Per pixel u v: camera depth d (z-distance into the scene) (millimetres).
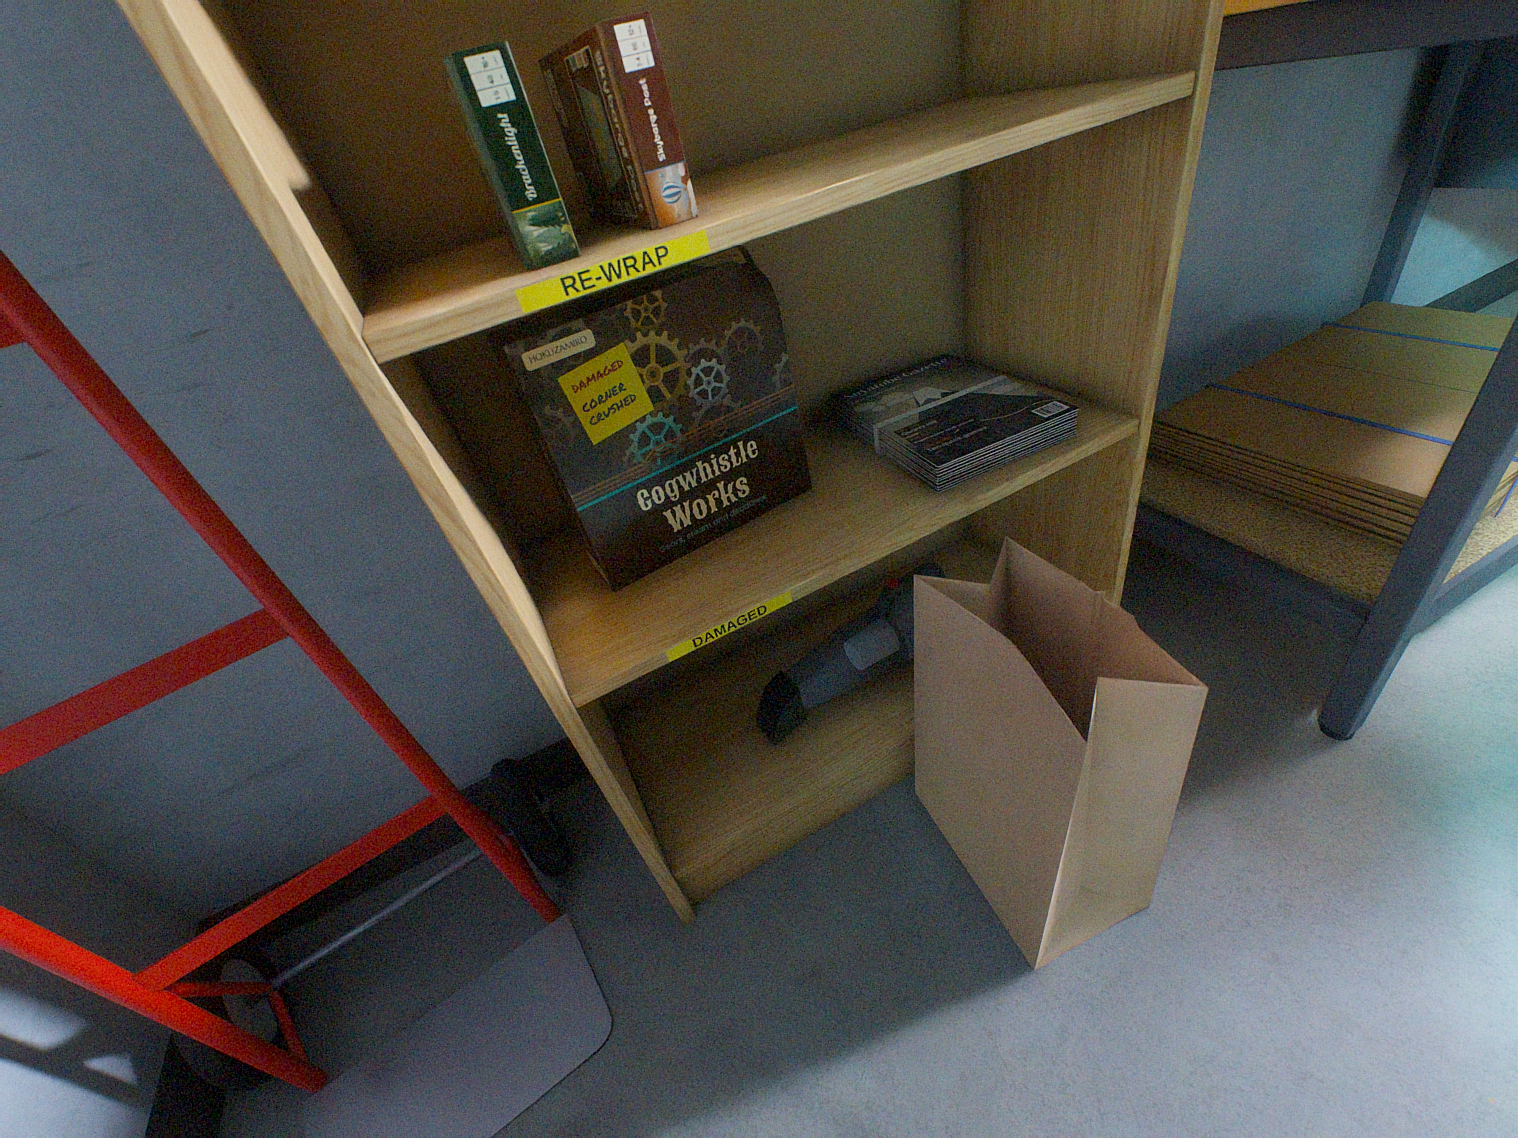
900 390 956
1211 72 626
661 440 720
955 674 768
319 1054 900
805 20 752
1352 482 933
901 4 788
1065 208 808
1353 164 1319
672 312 663
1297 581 929
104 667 770
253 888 1003
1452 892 781
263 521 770
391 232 678
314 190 556
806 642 1165
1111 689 609
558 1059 831
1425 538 748
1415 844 829
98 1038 771
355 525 816
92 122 565
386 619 892
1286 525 995
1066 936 806
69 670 756
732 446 772
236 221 636
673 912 955
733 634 1165
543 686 627
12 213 570
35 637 726
